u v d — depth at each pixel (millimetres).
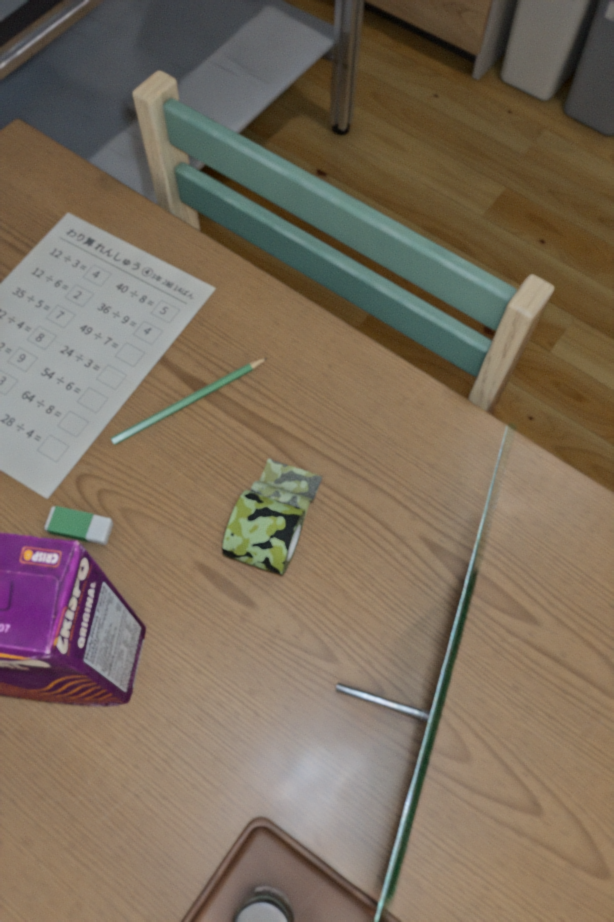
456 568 626
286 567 609
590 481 659
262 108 1493
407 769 563
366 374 701
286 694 584
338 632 604
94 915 522
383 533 638
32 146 813
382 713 579
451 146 1765
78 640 435
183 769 561
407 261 671
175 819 547
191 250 757
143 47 1557
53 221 771
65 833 543
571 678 591
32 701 580
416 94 1835
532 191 1712
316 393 692
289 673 591
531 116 1809
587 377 1514
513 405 1486
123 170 1418
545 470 663
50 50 1552
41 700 559
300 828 546
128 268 746
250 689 585
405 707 566
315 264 764
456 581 622
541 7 1645
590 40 1630
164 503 647
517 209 1689
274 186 706
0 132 822
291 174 682
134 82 1514
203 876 532
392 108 1814
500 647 600
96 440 671
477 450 670
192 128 715
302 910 519
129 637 550
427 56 1891
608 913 525
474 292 647
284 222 760
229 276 745
